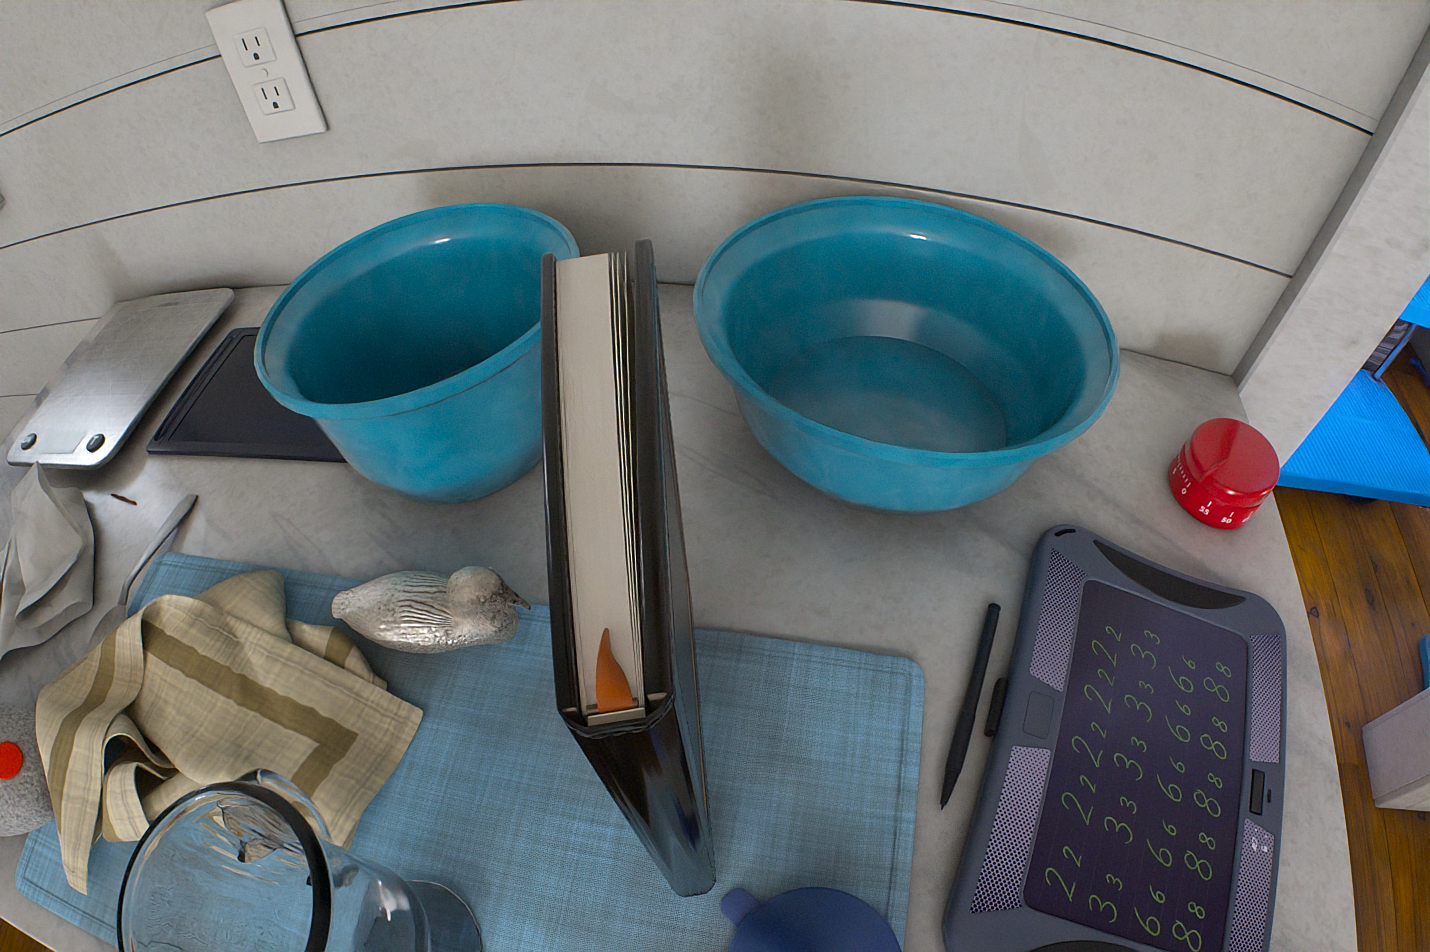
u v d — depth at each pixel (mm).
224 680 332
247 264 533
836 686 353
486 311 441
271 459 440
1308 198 342
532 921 299
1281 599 381
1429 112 248
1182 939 280
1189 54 293
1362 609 1437
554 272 180
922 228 420
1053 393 394
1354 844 1166
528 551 398
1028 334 416
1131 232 407
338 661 347
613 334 175
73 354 532
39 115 371
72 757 298
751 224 398
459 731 342
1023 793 315
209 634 342
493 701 350
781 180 431
